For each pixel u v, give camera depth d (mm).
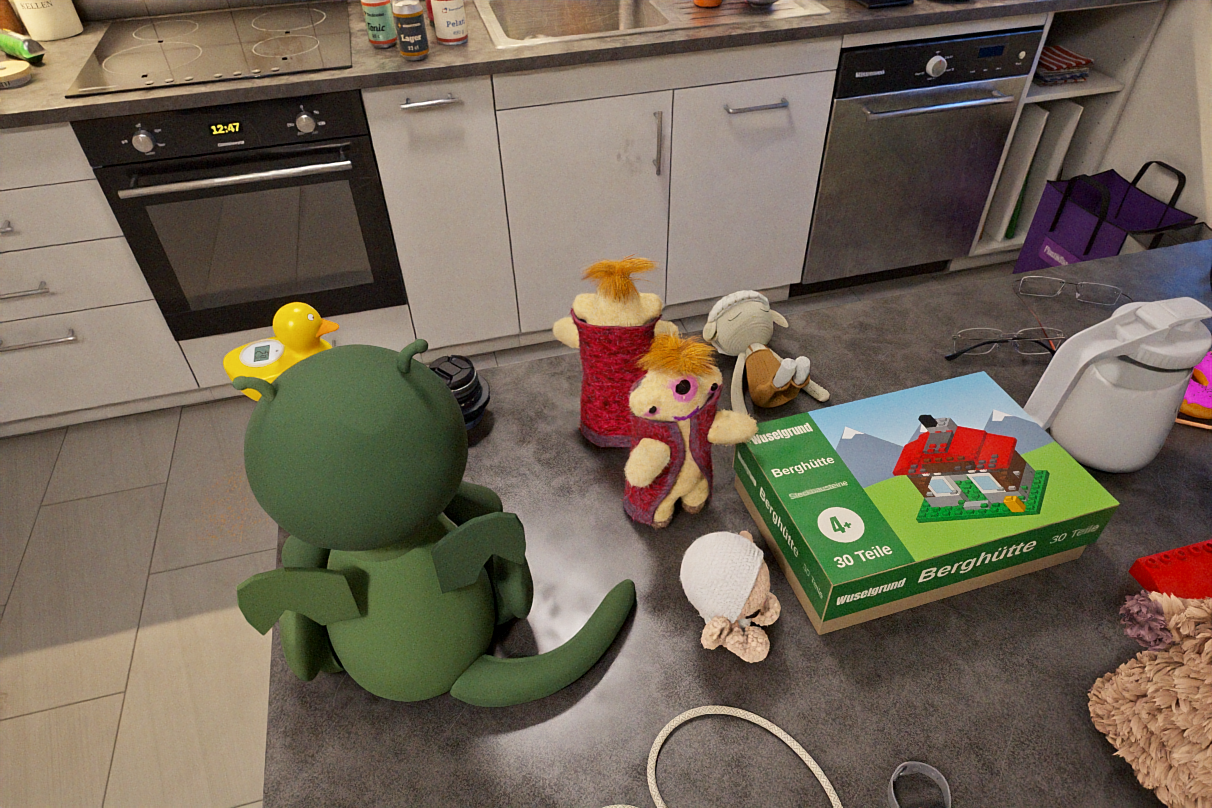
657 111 2014
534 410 925
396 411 491
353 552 575
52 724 1591
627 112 1995
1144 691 564
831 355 991
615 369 809
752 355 929
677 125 2053
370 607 581
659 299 790
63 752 1549
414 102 1845
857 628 706
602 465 858
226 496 2034
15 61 1766
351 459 477
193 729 1578
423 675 616
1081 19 2458
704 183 2186
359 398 485
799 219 2349
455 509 650
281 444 479
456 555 560
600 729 642
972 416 786
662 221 2231
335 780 615
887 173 2315
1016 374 958
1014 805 593
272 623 535
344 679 678
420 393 508
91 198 1799
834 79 2084
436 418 511
